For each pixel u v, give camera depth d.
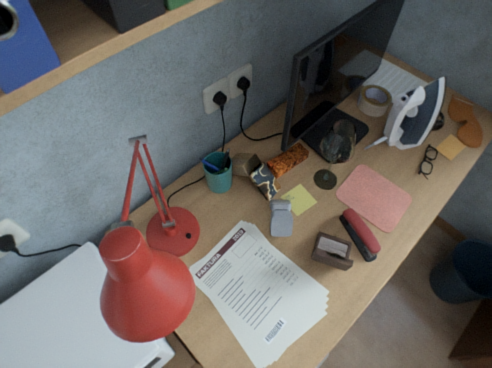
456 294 1.307
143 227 0.877
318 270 0.802
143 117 0.749
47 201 0.693
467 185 1.381
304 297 0.763
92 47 0.312
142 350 0.603
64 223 0.776
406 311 1.415
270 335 0.717
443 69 1.172
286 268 0.804
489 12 0.946
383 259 0.812
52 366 0.585
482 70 1.064
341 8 1.061
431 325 1.376
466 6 0.987
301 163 0.986
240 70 0.878
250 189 0.938
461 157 0.989
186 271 0.411
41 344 0.607
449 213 1.554
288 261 0.814
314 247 0.809
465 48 1.066
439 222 1.628
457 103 1.112
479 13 0.970
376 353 1.323
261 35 0.861
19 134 0.551
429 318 1.393
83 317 0.637
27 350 0.600
